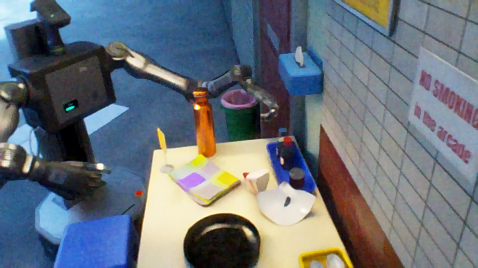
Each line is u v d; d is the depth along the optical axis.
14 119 1.404
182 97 3.683
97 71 1.731
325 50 1.254
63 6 7.559
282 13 1.685
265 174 1.269
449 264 0.665
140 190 2.099
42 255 2.063
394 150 0.832
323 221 1.208
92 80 1.719
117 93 3.839
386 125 0.860
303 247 1.122
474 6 0.546
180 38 5.337
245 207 1.282
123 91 3.874
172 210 1.287
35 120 1.619
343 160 1.175
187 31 5.618
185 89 1.853
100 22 6.326
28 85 1.498
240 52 4.219
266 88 2.377
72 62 1.619
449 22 0.605
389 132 0.848
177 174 1.434
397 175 0.829
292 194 1.257
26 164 1.002
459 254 0.634
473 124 0.564
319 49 1.320
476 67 0.553
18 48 1.634
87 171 1.065
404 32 0.745
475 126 0.560
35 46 1.682
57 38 1.601
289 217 1.226
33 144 3.049
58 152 1.885
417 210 0.757
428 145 0.697
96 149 2.955
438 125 0.653
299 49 1.341
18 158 0.980
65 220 1.923
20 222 2.293
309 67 1.326
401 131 0.793
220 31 5.535
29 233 2.210
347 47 1.055
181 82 1.857
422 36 0.684
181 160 1.538
